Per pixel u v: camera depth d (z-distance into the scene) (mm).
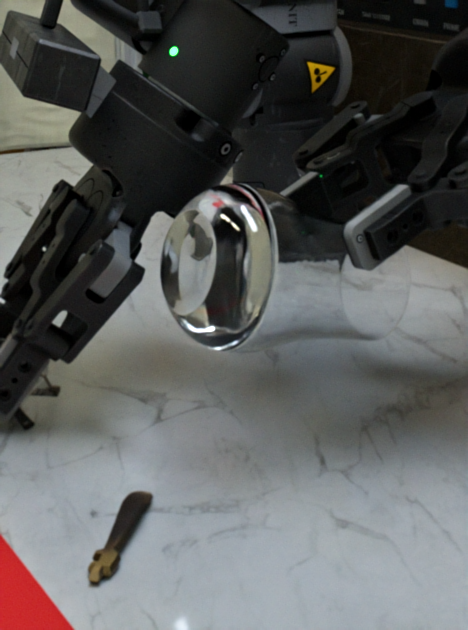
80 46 640
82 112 624
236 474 615
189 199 669
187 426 670
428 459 627
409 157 661
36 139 1371
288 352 770
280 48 680
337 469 618
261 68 677
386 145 668
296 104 966
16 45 666
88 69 620
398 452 635
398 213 602
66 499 594
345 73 971
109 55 1381
